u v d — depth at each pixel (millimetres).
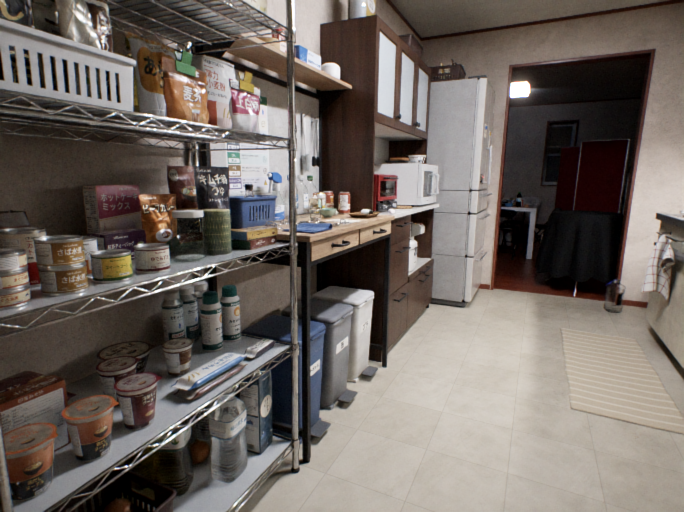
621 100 7017
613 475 1565
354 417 1905
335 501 1416
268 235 1336
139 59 1061
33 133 1065
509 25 3687
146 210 1167
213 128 1072
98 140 1216
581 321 3235
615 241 3847
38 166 1081
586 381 2269
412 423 1864
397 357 2543
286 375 1641
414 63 2822
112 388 1039
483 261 4115
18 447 743
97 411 853
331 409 1959
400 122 2653
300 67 1811
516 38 3688
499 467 1592
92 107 745
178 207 1368
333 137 2363
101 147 1226
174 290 1409
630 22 3344
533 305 3627
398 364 2448
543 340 2843
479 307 3552
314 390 1771
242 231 1260
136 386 952
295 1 2058
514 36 3692
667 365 2495
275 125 1955
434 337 2870
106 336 1293
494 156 3916
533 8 3338
